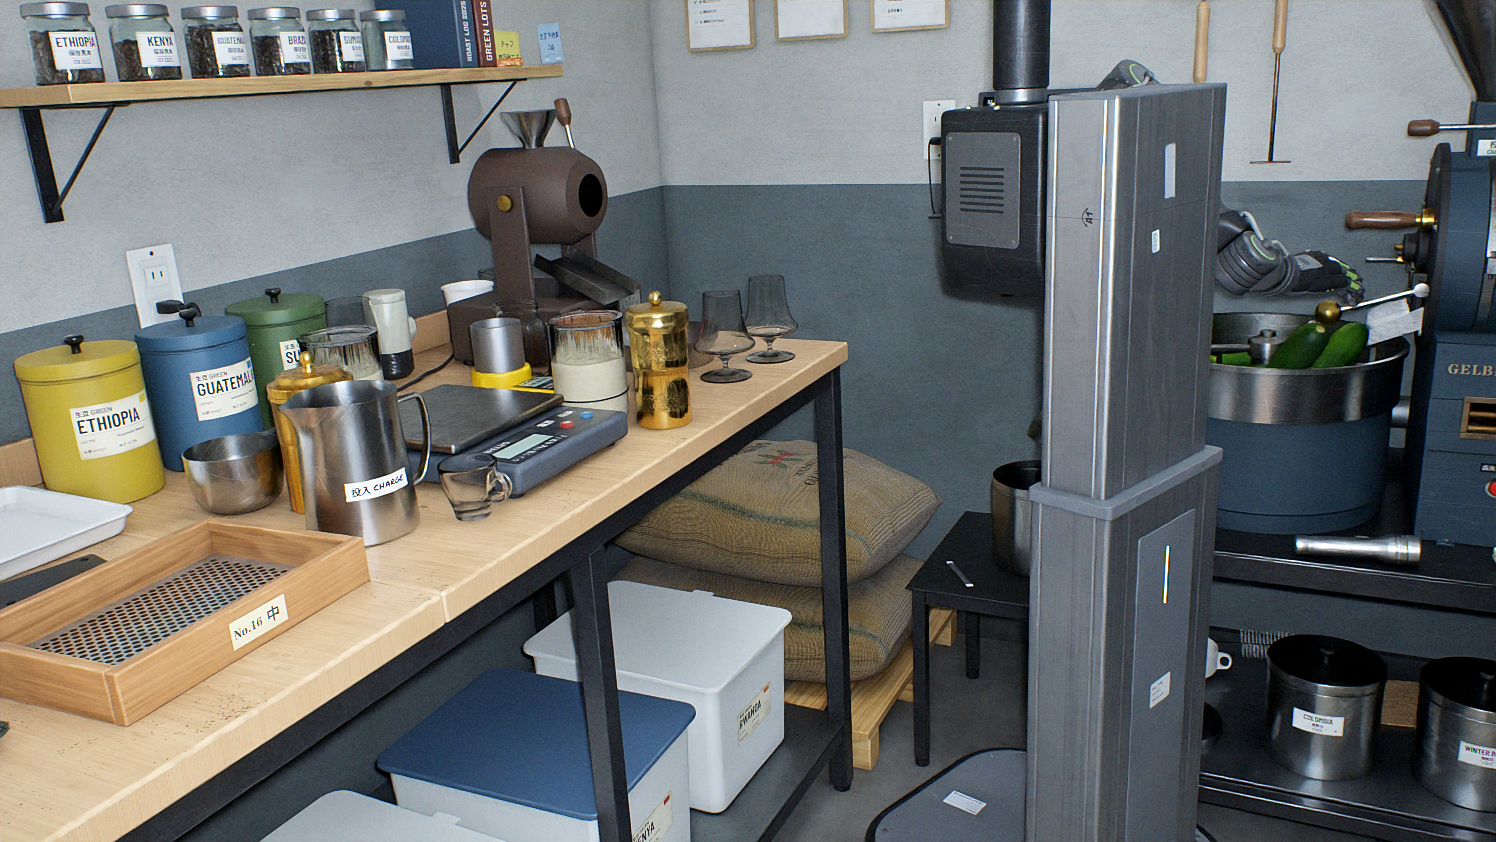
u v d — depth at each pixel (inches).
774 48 99.64
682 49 103.44
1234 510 72.24
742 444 64.96
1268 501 71.19
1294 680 73.75
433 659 42.96
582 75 95.37
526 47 88.55
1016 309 96.81
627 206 103.08
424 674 83.84
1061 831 55.88
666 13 103.13
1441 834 69.10
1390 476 80.04
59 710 35.29
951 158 53.61
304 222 70.70
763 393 65.39
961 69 93.22
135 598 42.09
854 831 80.98
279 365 61.16
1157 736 56.62
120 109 59.43
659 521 92.79
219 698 35.56
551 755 64.35
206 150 64.15
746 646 75.22
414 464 52.60
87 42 51.91
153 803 31.88
